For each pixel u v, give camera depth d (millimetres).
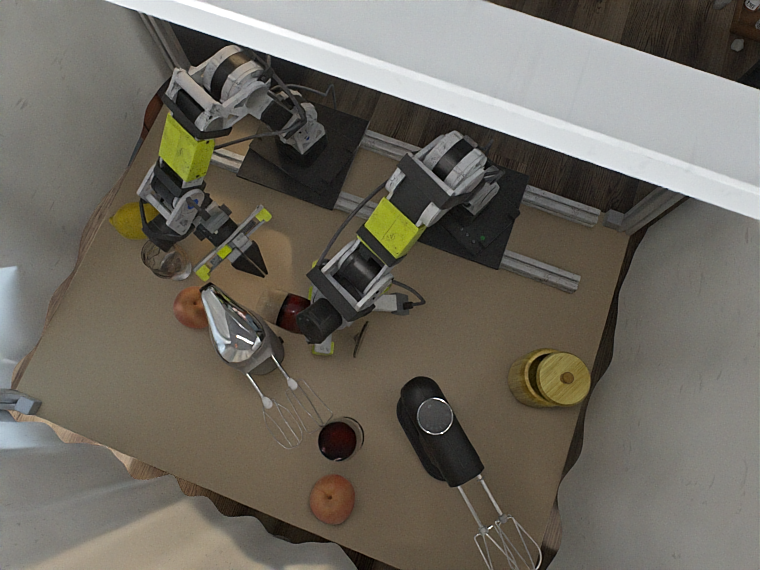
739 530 525
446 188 708
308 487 1004
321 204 1095
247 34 189
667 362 819
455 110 186
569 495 942
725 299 722
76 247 1105
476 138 2104
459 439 827
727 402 623
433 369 1054
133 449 1021
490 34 180
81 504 689
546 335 1068
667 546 621
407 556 976
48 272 1043
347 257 810
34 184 947
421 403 838
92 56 963
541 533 984
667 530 630
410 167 717
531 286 1091
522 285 1092
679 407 719
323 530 987
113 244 1116
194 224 952
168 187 851
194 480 1008
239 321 855
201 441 1024
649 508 689
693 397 696
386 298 966
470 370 1053
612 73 177
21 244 943
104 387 1048
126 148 1137
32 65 832
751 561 489
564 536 969
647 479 744
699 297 788
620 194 2047
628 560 716
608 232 1117
